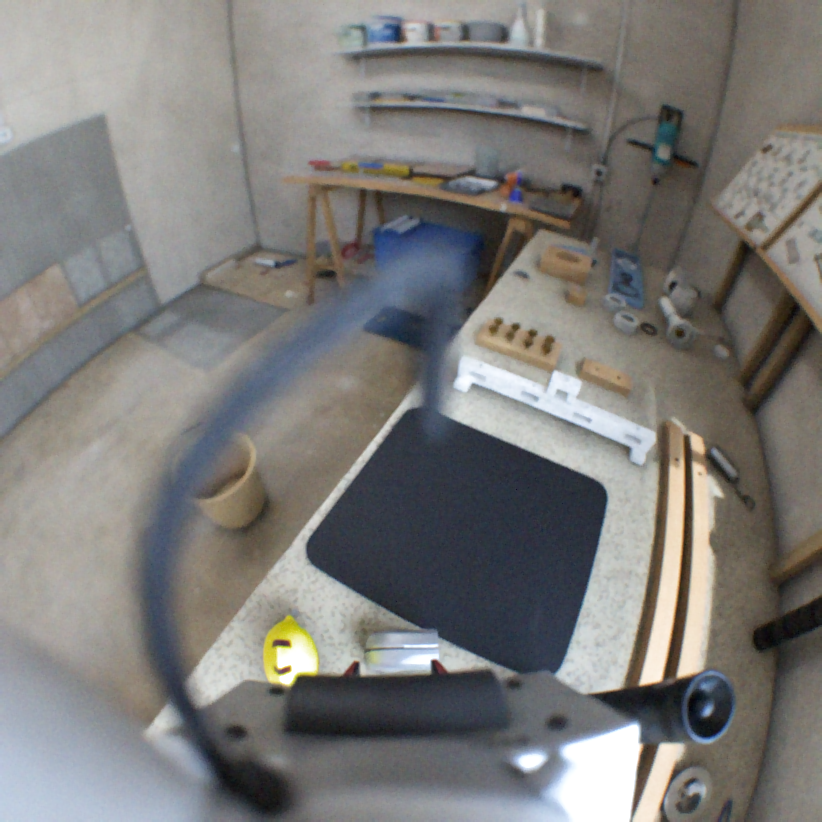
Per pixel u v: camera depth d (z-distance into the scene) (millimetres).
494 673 98
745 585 308
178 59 1370
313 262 1964
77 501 1193
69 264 1491
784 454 396
